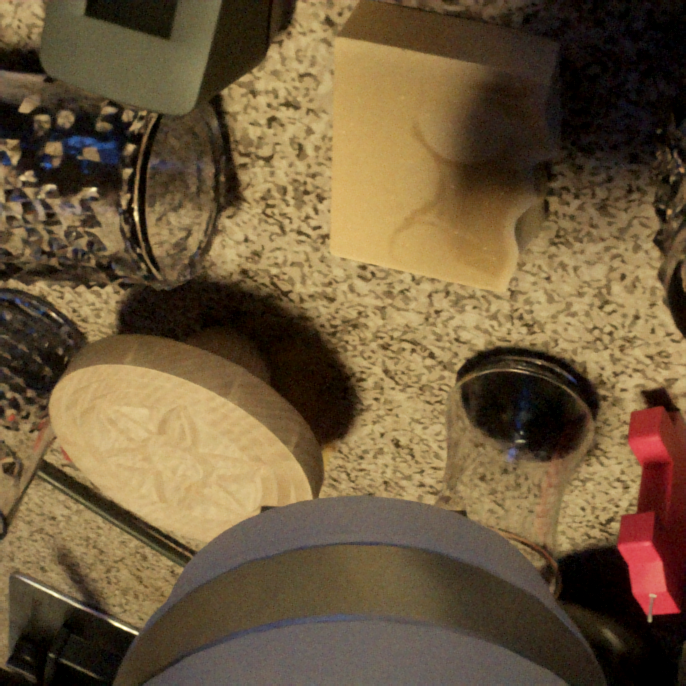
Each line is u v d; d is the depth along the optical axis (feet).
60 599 2.377
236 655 0.334
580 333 1.196
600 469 1.374
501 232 1.014
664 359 1.182
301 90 1.063
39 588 2.373
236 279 1.322
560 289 1.155
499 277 1.060
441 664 0.319
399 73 0.912
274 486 1.287
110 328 1.495
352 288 1.265
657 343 1.166
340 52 0.915
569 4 0.891
